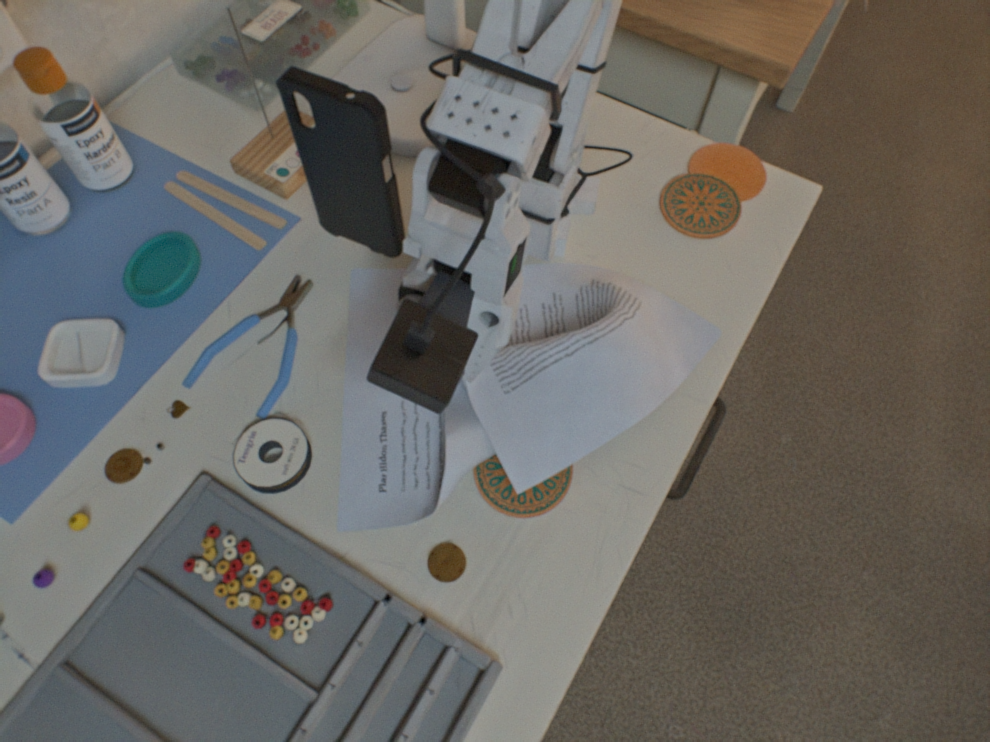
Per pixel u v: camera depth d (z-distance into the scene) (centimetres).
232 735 38.9
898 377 137.2
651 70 79.4
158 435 48.0
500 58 34.6
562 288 53.7
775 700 109.0
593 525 45.3
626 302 48.8
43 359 49.0
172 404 48.9
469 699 39.3
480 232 30.0
